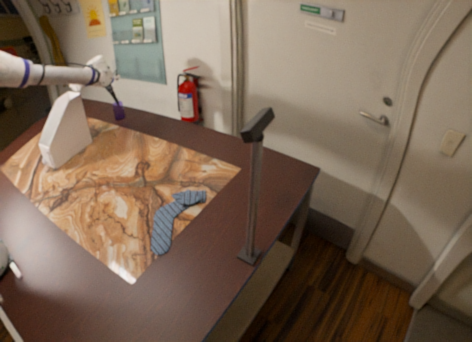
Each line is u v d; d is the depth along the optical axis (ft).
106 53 6.170
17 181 4.313
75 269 3.142
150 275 3.093
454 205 3.538
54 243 3.390
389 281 5.670
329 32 3.352
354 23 2.982
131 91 6.717
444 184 3.498
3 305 2.747
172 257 3.236
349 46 3.330
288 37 3.877
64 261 3.213
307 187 3.898
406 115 3.306
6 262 3.055
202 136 4.730
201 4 3.967
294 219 6.696
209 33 4.438
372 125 4.097
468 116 2.726
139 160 4.373
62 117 3.997
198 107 5.847
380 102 3.697
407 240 4.778
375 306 5.346
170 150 4.501
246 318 4.624
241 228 3.472
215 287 2.989
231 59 4.612
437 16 2.417
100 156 4.516
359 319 5.206
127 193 3.910
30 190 4.104
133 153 4.503
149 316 2.789
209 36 4.492
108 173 4.212
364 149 4.506
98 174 4.213
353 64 3.539
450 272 3.959
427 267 4.711
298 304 5.541
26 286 2.962
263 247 3.290
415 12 2.573
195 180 4.025
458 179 3.249
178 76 5.234
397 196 4.414
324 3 3.016
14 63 2.411
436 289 4.442
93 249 3.320
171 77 5.718
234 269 3.120
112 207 3.751
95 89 7.488
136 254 3.267
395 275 5.455
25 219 3.688
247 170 4.139
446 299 4.683
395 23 2.704
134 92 6.683
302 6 3.235
